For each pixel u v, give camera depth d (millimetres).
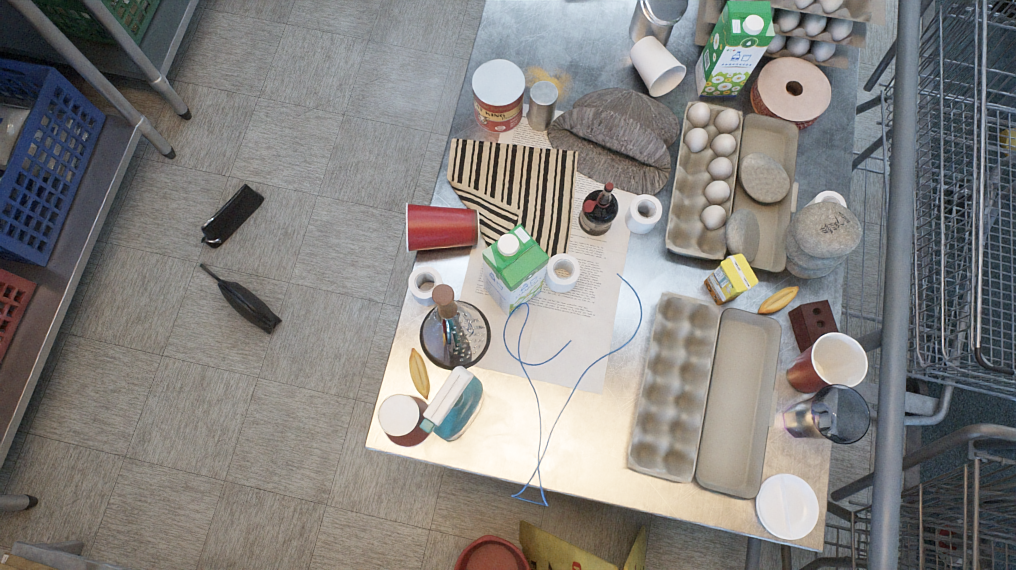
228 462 1941
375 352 2041
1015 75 1631
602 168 1247
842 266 1203
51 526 1882
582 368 1142
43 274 1850
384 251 2136
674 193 1199
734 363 1144
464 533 1894
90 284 2091
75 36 2063
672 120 1234
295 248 2135
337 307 2081
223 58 2336
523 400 1125
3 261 1859
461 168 1247
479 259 1196
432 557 1874
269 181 2202
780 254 1189
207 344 2041
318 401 1996
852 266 2144
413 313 1166
